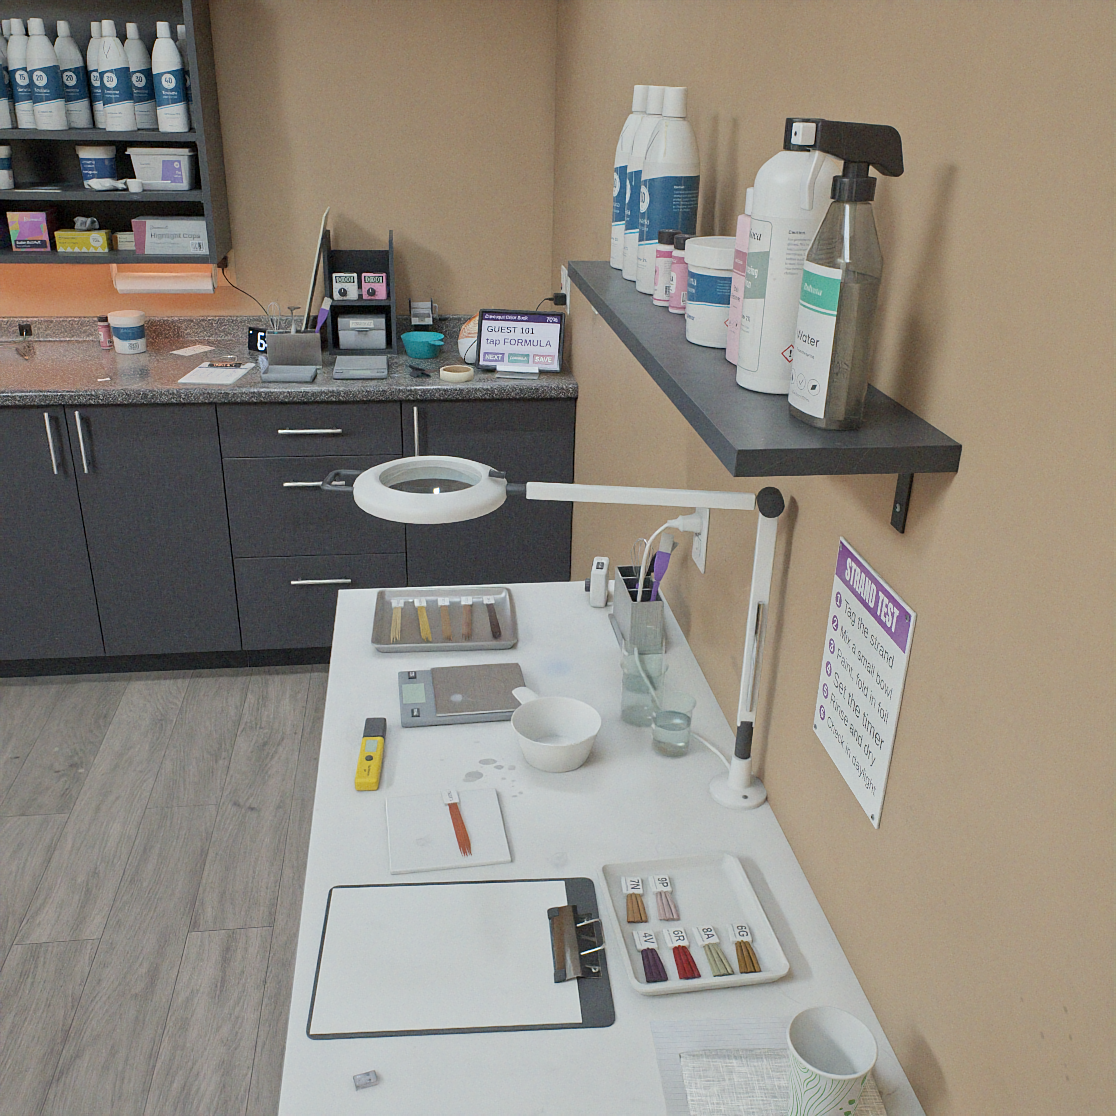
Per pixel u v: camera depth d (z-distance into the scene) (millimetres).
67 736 3005
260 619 3229
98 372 3040
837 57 1166
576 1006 1145
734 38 1522
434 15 3165
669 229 1443
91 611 3151
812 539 1286
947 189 940
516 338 3096
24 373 3013
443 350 3367
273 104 3208
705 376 1121
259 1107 1945
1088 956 775
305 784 2827
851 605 1166
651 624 1830
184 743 2986
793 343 1037
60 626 3158
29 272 3312
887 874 1107
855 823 1185
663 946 1228
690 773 1540
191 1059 2036
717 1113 1027
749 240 1038
